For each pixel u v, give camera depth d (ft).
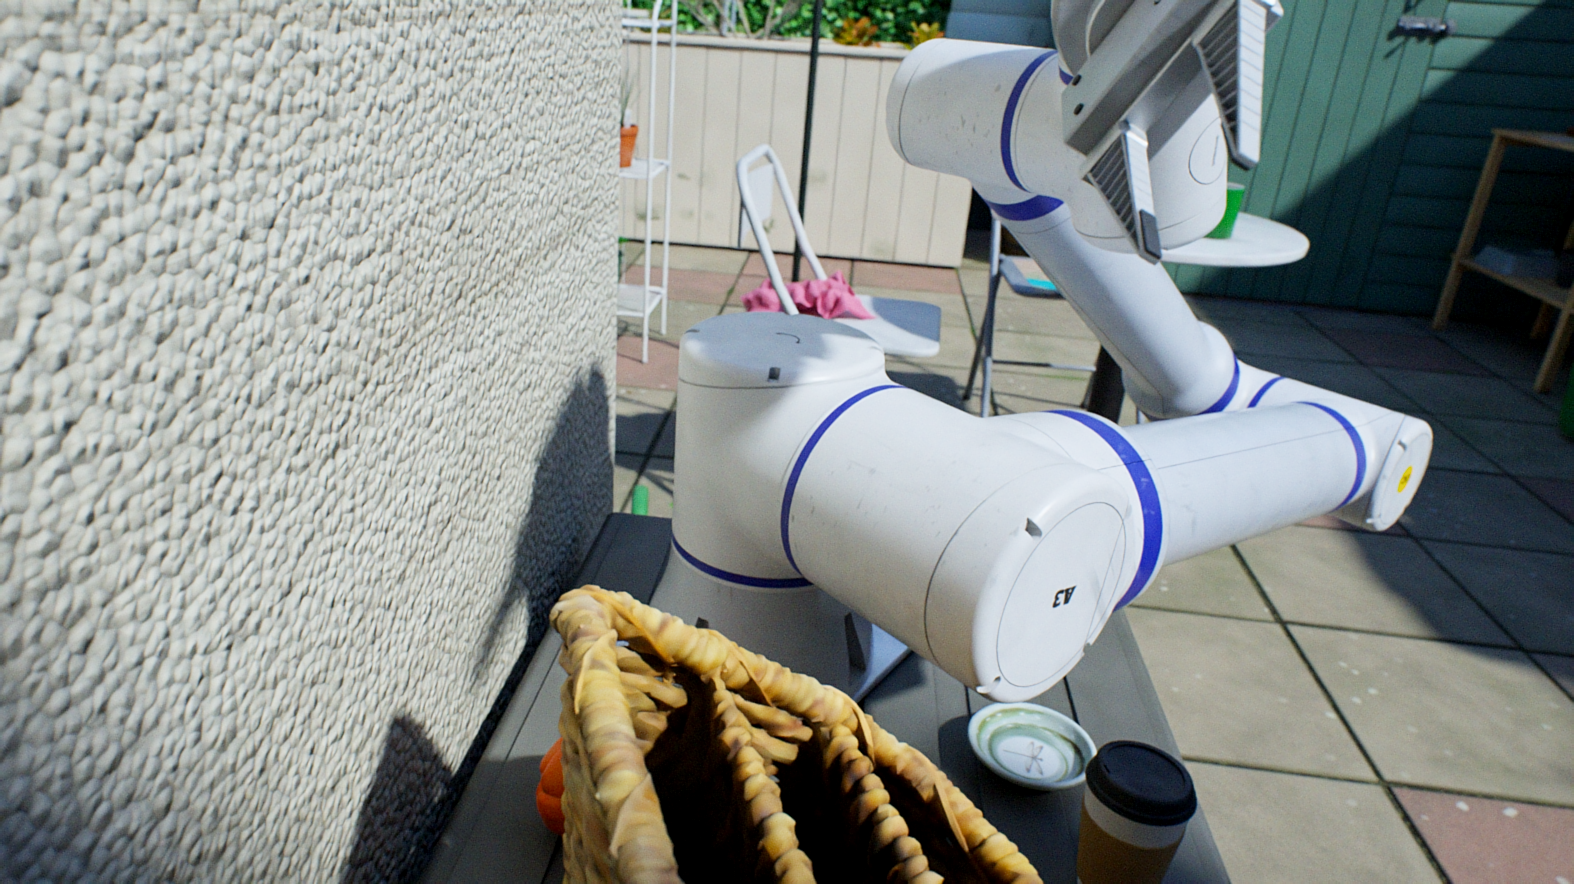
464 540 2.552
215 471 1.479
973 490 2.012
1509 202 13.309
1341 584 7.204
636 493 5.753
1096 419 2.424
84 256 1.179
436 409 2.286
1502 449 9.721
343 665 1.953
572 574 3.715
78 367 1.188
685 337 2.598
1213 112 2.077
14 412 1.101
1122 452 2.323
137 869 1.388
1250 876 4.697
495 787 2.431
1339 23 12.788
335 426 1.827
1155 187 2.144
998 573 1.905
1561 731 5.798
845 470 2.205
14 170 1.068
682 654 1.784
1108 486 2.034
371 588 2.043
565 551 3.578
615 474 8.198
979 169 2.471
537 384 3.039
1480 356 12.488
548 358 3.125
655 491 7.960
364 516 1.980
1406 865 4.809
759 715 1.901
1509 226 13.396
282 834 1.779
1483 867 4.816
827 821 1.946
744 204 6.592
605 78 3.446
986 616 1.920
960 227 14.682
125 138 1.226
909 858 1.649
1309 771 5.384
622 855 1.207
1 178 1.052
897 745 1.990
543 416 3.136
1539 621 6.882
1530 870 4.814
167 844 1.450
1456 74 12.828
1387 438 3.261
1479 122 12.993
